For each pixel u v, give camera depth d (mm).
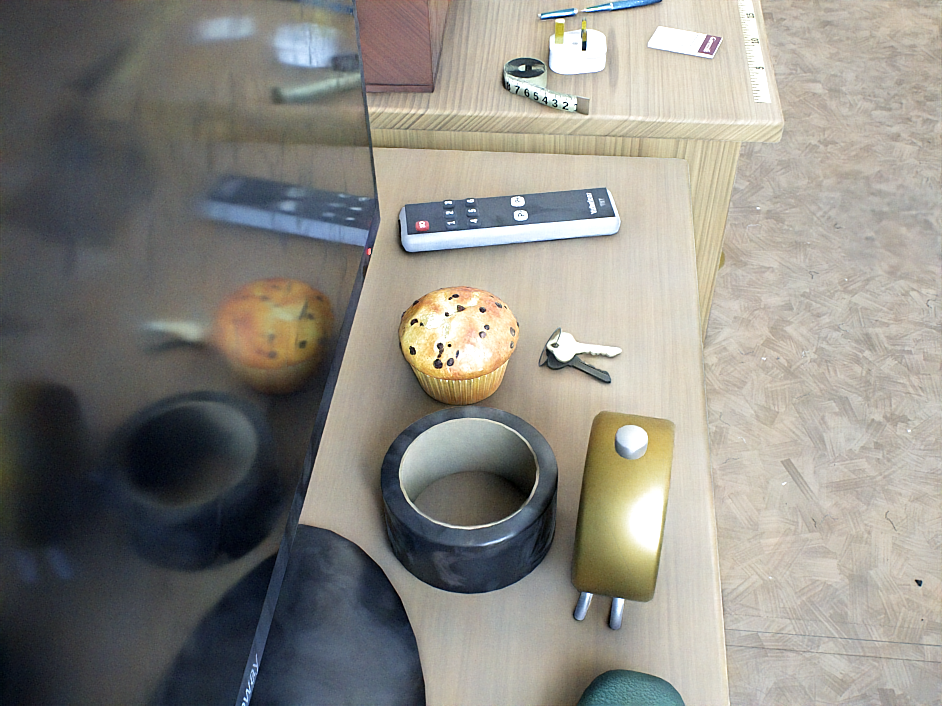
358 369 698
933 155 2092
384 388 685
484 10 1020
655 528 489
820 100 2250
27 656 261
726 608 1368
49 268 261
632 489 493
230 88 388
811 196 2005
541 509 553
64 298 270
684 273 760
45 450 265
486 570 555
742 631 1342
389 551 593
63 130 265
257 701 513
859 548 1429
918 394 1630
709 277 1010
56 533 273
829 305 1782
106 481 301
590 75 926
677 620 557
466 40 978
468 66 943
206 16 360
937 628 1339
